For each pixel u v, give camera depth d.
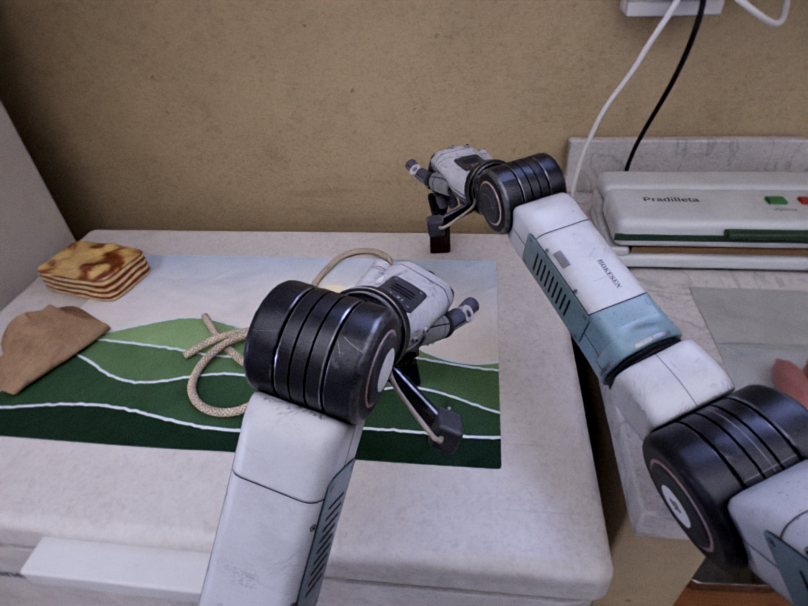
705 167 0.813
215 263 0.806
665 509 0.426
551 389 0.572
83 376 0.625
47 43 0.824
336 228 0.990
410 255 0.796
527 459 0.505
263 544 0.284
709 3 0.650
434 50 0.770
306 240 0.847
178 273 0.790
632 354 0.400
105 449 0.540
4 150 0.780
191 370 0.623
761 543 0.272
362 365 0.264
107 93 0.867
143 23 0.789
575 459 0.502
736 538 0.299
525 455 0.508
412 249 0.809
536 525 0.452
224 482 0.502
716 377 0.367
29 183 0.827
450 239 0.826
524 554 0.433
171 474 0.512
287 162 0.913
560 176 0.506
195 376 0.603
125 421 0.567
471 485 0.486
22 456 0.538
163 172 0.953
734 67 0.739
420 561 0.438
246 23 0.774
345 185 0.930
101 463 0.526
